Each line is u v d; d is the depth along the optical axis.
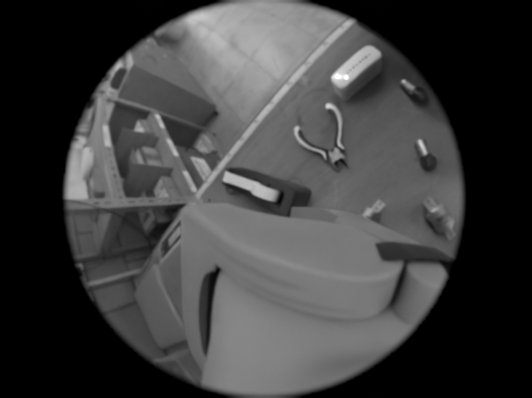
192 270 0.066
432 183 0.219
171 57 1.555
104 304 0.600
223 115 1.495
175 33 1.792
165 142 0.952
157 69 1.061
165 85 1.056
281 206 0.281
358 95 0.267
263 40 1.271
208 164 1.167
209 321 0.055
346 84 0.237
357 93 0.268
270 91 1.253
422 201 0.227
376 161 0.259
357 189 0.275
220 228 0.052
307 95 0.312
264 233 0.052
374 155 0.260
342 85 0.240
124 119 1.063
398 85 0.235
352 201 0.279
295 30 1.128
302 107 0.318
